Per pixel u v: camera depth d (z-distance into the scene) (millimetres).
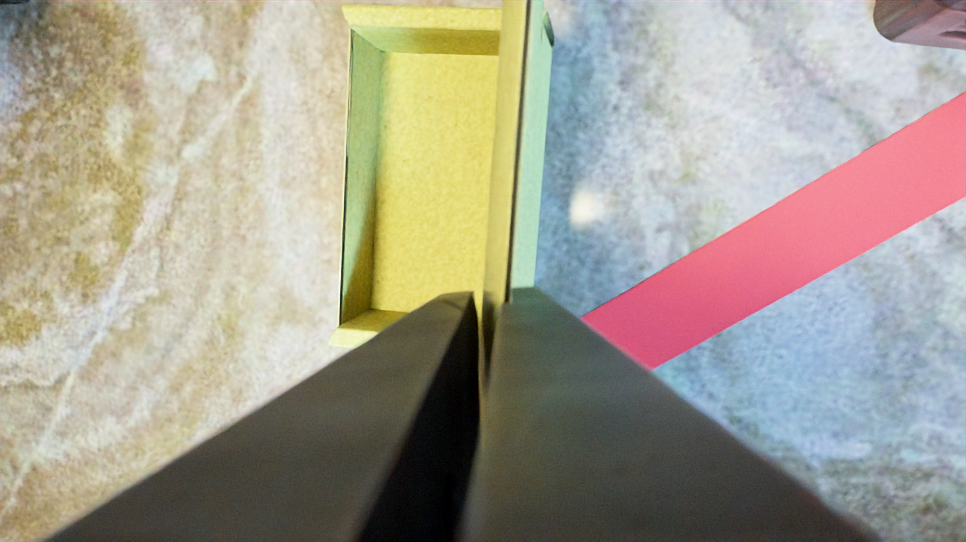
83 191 253
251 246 243
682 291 217
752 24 204
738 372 217
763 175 208
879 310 207
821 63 202
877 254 205
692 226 214
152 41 241
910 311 205
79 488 269
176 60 240
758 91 206
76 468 268
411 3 222
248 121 237
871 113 201
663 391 52
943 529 211
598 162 217
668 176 214
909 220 202
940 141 198
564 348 70
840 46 200
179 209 246
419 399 55
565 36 214
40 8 247
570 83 216
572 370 60
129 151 247
